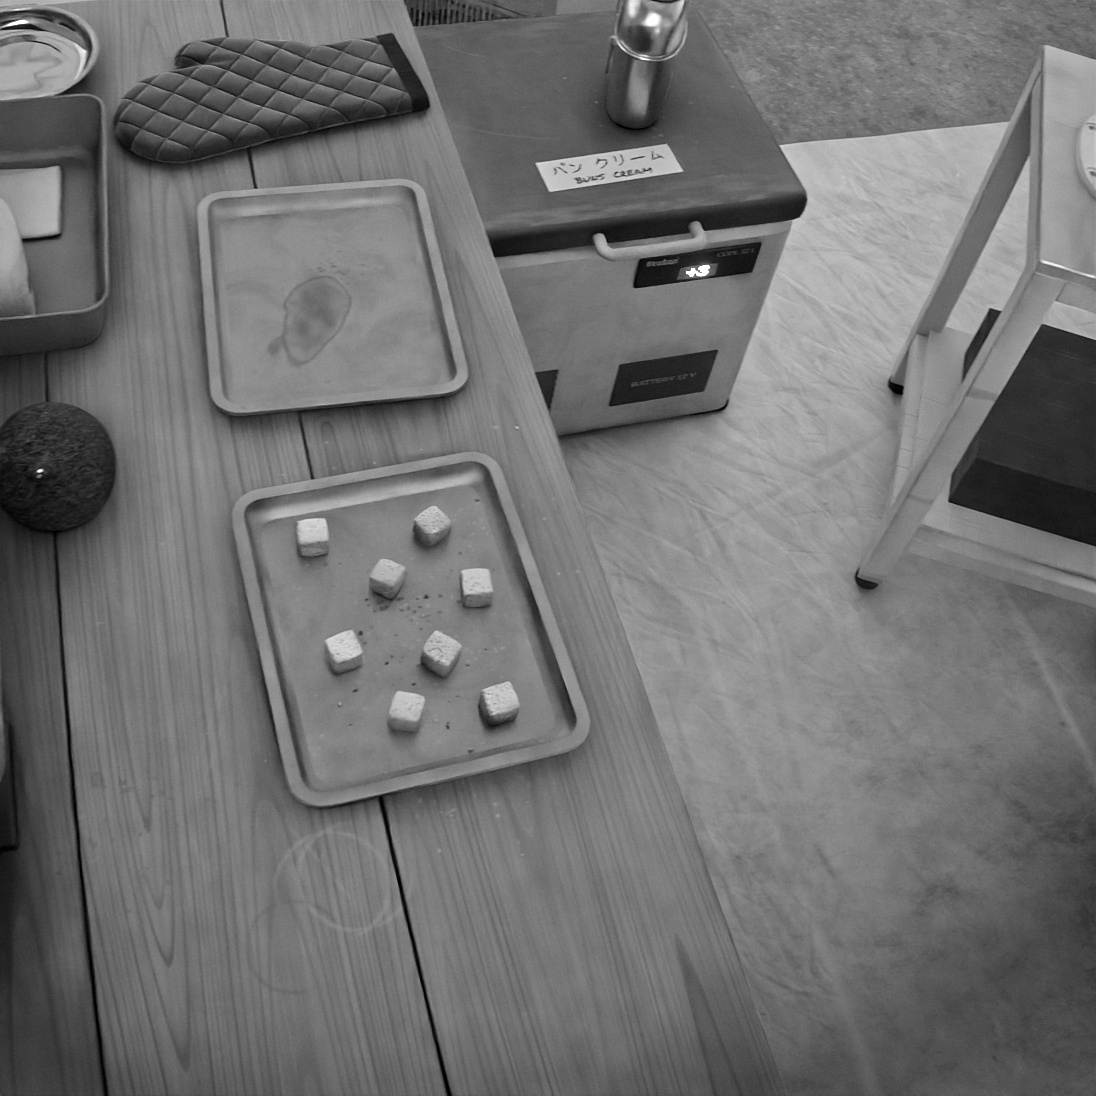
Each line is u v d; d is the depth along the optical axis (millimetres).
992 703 1571
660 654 1598
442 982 693
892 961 1333
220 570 873
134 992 674
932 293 1784
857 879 1403
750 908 1376
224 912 712
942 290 1759
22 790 751
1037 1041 1270
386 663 829
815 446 1841
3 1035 648
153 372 986
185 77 1198
